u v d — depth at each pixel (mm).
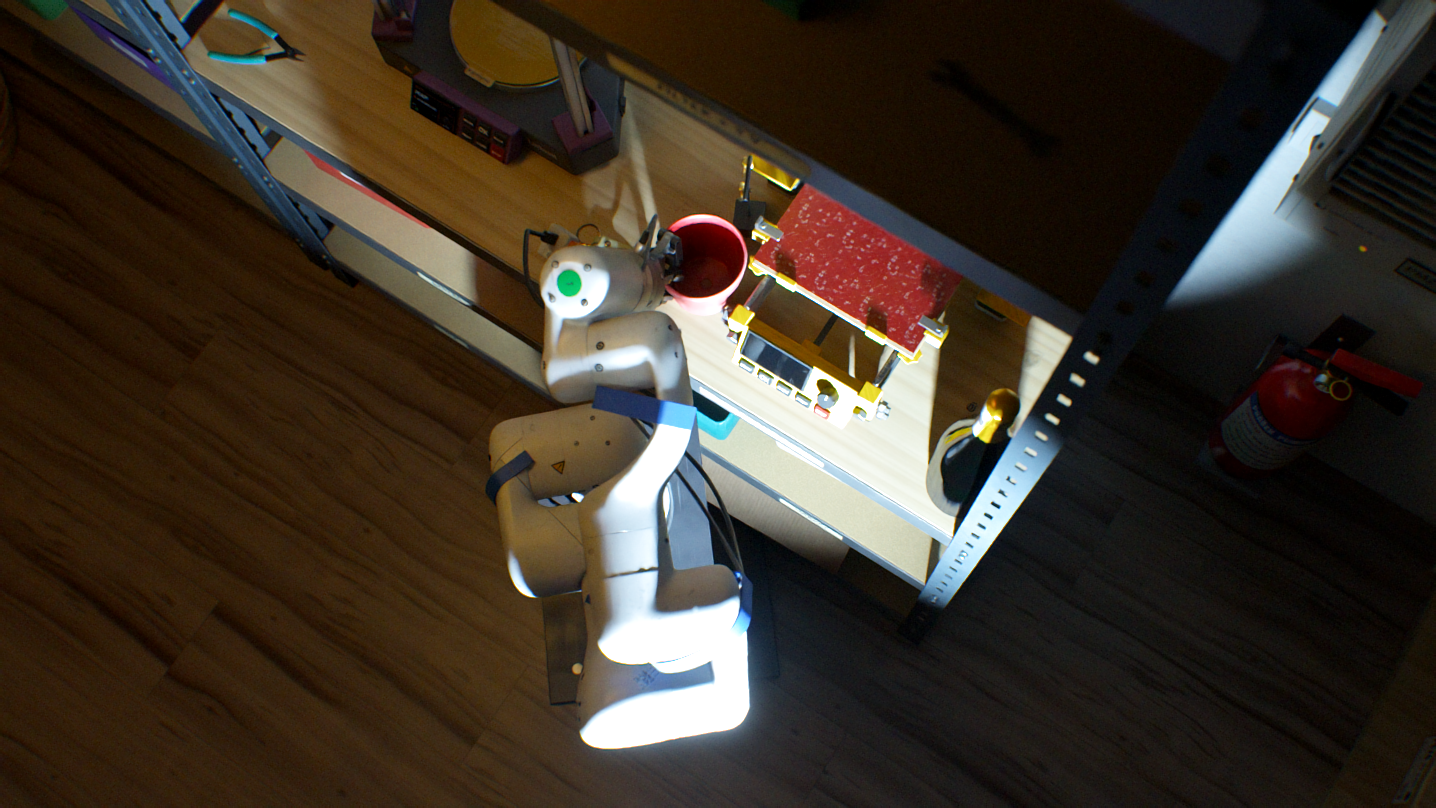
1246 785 2296
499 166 1808
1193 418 2469
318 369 2518
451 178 1804
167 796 2317
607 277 1394
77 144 2650
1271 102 659
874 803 2297
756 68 1021
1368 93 1183
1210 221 773
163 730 2346
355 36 1863
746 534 2410
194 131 2187
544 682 2359
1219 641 2361
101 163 2638
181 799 2315
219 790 2318
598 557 1379
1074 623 2373
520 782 2314
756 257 1660
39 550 2434
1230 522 2417
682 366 1401
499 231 1783
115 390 2513
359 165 1811
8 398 2512
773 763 2317
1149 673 2348
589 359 1394
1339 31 595
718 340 1738
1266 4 611
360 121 1828
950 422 1704
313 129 1826
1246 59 643
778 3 1023
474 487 2454
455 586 2406
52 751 2340
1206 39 651
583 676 1490
